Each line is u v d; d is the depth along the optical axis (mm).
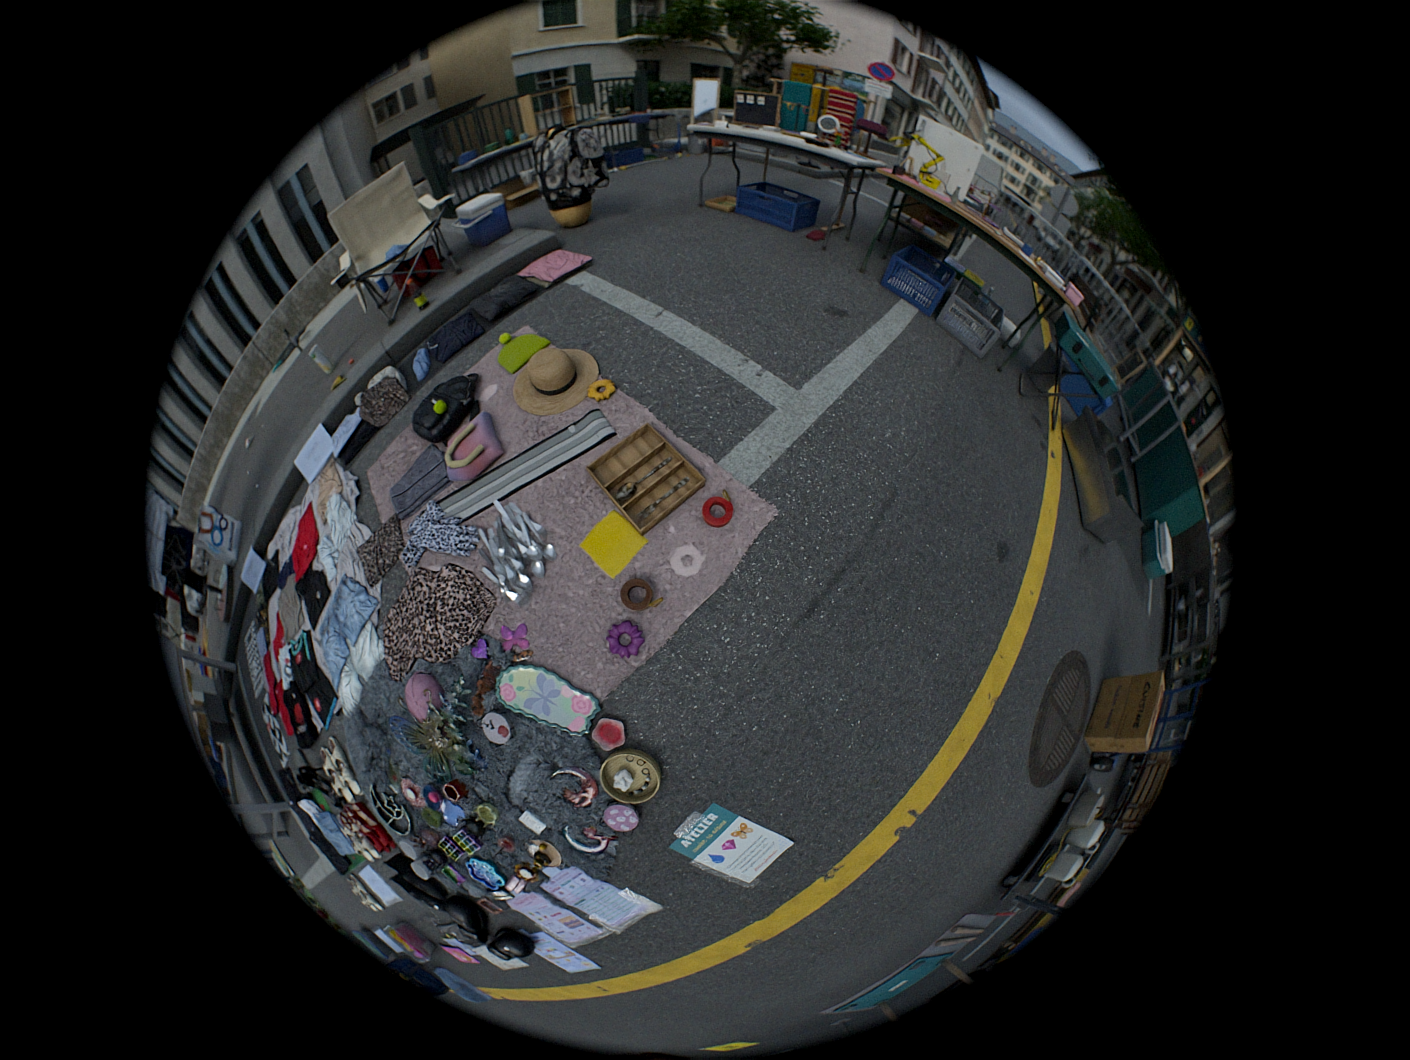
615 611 891
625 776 714
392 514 984
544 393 1117
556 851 615
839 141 1019
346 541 911
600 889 578
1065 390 1314
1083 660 749
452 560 930
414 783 637
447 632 834
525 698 786
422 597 870
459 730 732
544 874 575
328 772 540
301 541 926
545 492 1011
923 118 509
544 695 795
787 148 1058
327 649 769
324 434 1066
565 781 705
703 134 1202
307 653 742
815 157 1026
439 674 787
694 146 2638
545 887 552
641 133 2756
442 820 608
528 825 633
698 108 2252
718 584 925
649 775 741
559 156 1111
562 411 1113
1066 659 769
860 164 929
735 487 1017
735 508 992
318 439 1046
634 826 661
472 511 985
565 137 992
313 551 905
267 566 856
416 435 1102
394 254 1018
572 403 1123
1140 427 1071
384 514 985
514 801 680
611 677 831
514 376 1185
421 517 958
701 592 913
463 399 1065
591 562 936
